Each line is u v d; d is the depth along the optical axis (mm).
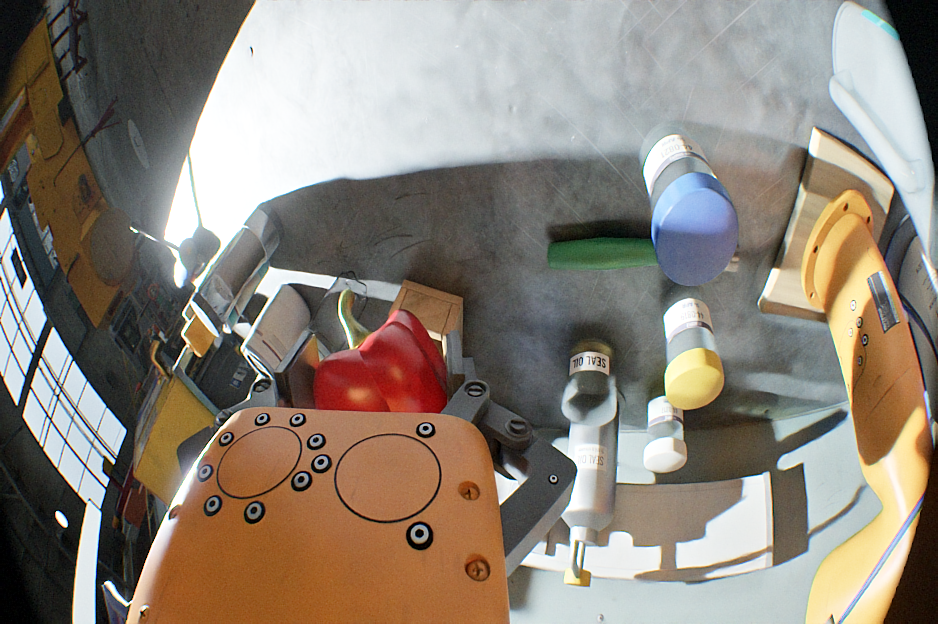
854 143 74
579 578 306
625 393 414
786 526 218
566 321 367
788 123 125
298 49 247
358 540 54
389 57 236
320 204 384
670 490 356
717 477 342
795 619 124
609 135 218
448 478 73
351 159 322
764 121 140
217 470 63
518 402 528
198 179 448
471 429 91
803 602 127
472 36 206
